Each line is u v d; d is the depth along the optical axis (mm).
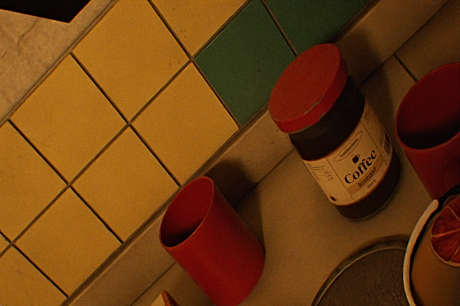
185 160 792
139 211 809
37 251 804
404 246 583
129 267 830
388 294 560
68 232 802
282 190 774
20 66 715
